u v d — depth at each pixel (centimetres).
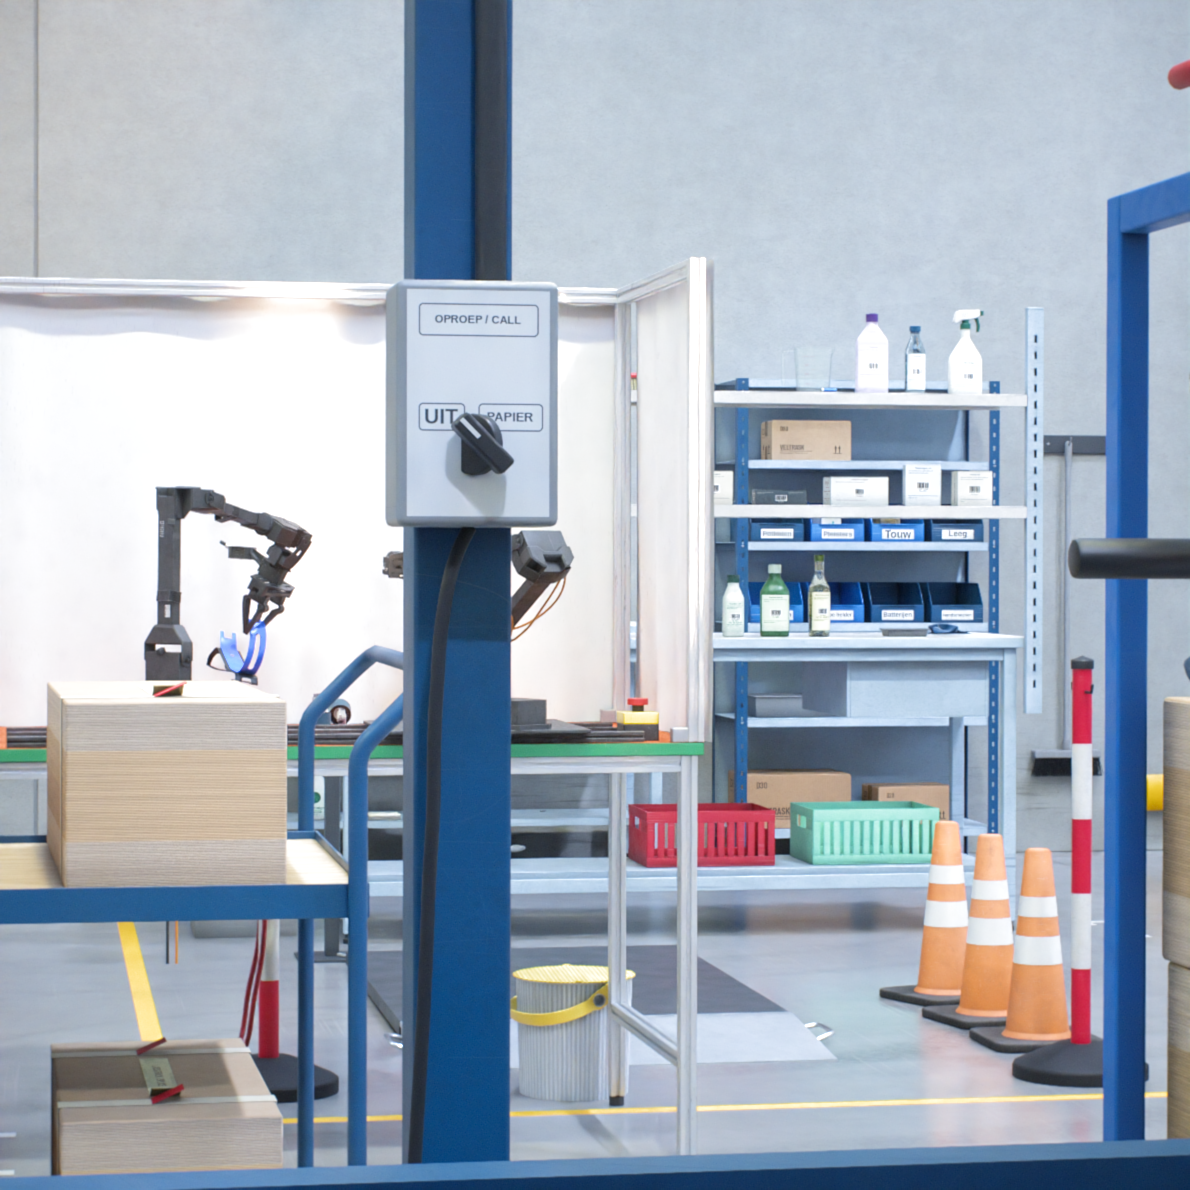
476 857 155.2
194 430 627.7
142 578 624.6
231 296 624.4
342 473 633.4
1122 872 232.2
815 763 1174.2
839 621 1134.4
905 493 943.7
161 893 384.1
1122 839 232.2
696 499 573.1
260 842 393.2
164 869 390.6
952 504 949.9
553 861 951.3
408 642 156.8
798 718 1131.1
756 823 962.0
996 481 1142.4
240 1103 401.4
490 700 155.2
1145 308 232.0
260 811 393.1
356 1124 386.4
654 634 625.4
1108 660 233.8
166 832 390.6
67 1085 414.6
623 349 640.1
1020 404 934.3
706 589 578.6
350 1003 386.5
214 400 628.6
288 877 406.5
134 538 624.3
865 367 939.8
